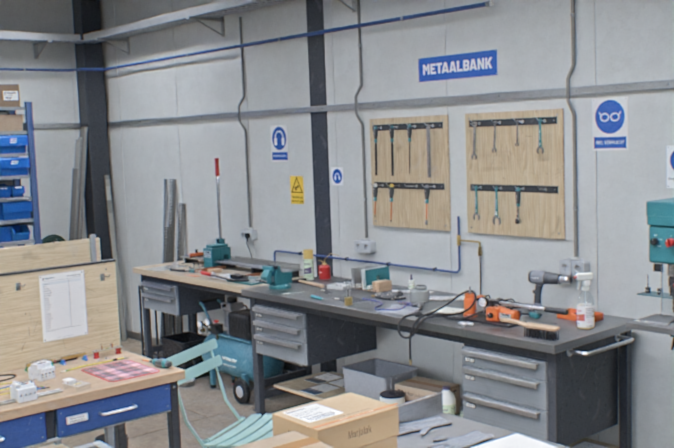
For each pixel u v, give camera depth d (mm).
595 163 4575
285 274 5727
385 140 5677
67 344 4141
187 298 6795
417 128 5454
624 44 4391
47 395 3558
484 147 5084
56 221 8318
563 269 4724
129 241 8371
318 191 6239
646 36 4299
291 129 6407
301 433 2551
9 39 7813
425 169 5441
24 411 3424
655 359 4422
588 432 4303
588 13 4524
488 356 4254
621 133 4444
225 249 6982
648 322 3856
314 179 6260
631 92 4387
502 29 4936
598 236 4601
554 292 4838
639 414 4516
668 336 4358
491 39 4999
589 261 4654
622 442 4466
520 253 4985
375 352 5957
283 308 5529
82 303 4178
